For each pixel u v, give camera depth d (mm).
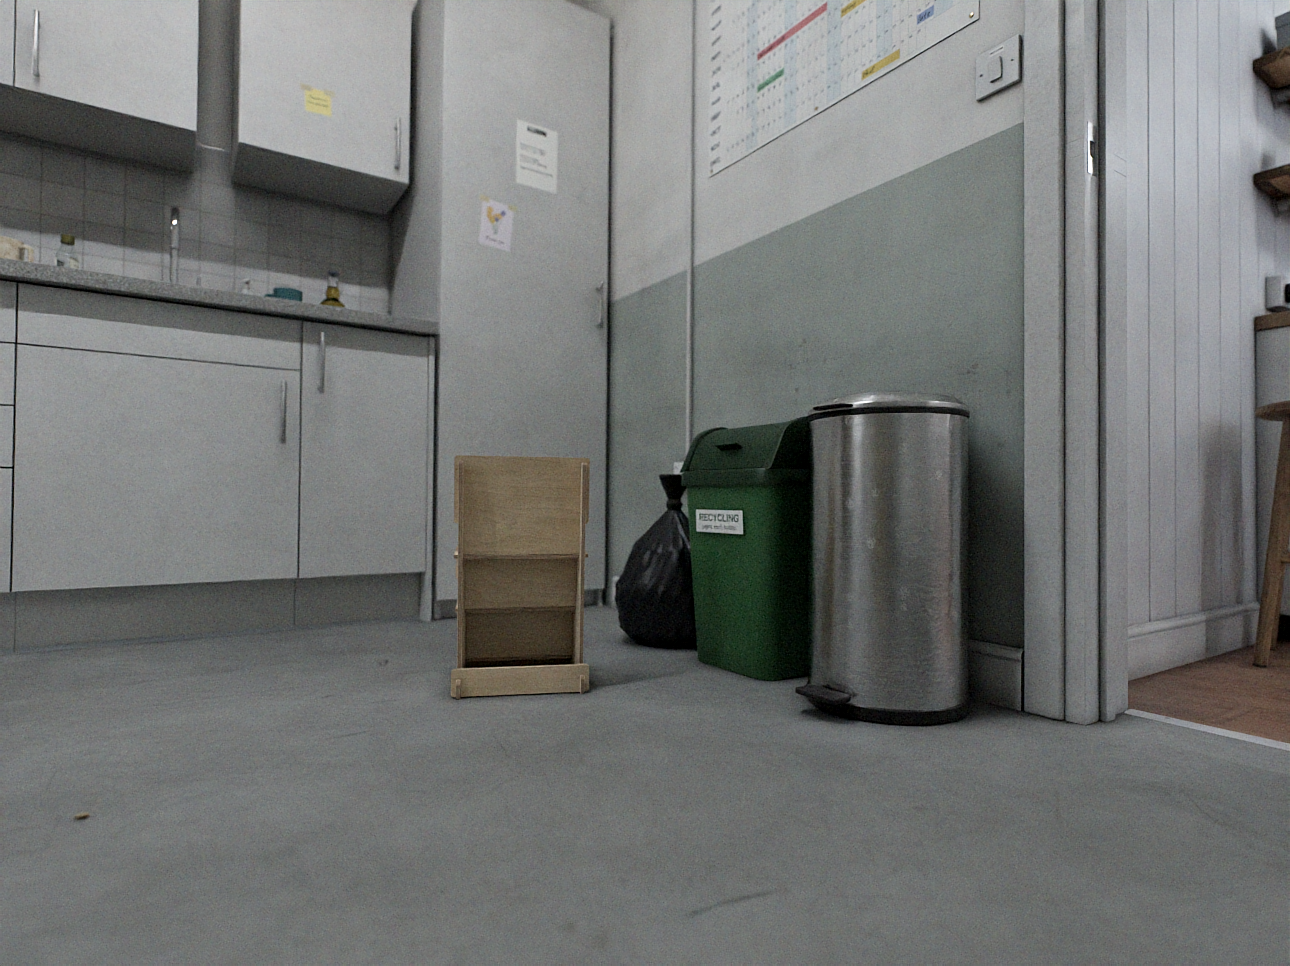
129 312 1770
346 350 2051
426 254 2328
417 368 2162
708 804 883
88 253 2179
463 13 2252
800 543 1511
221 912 645
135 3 1987
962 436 1249
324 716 1225
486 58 2293
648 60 2370
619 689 1415
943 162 1453
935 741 1122
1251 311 1978
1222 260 1864
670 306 2243
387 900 667
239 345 1902
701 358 2108
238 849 761
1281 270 2119
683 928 627
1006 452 1335
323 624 2069
